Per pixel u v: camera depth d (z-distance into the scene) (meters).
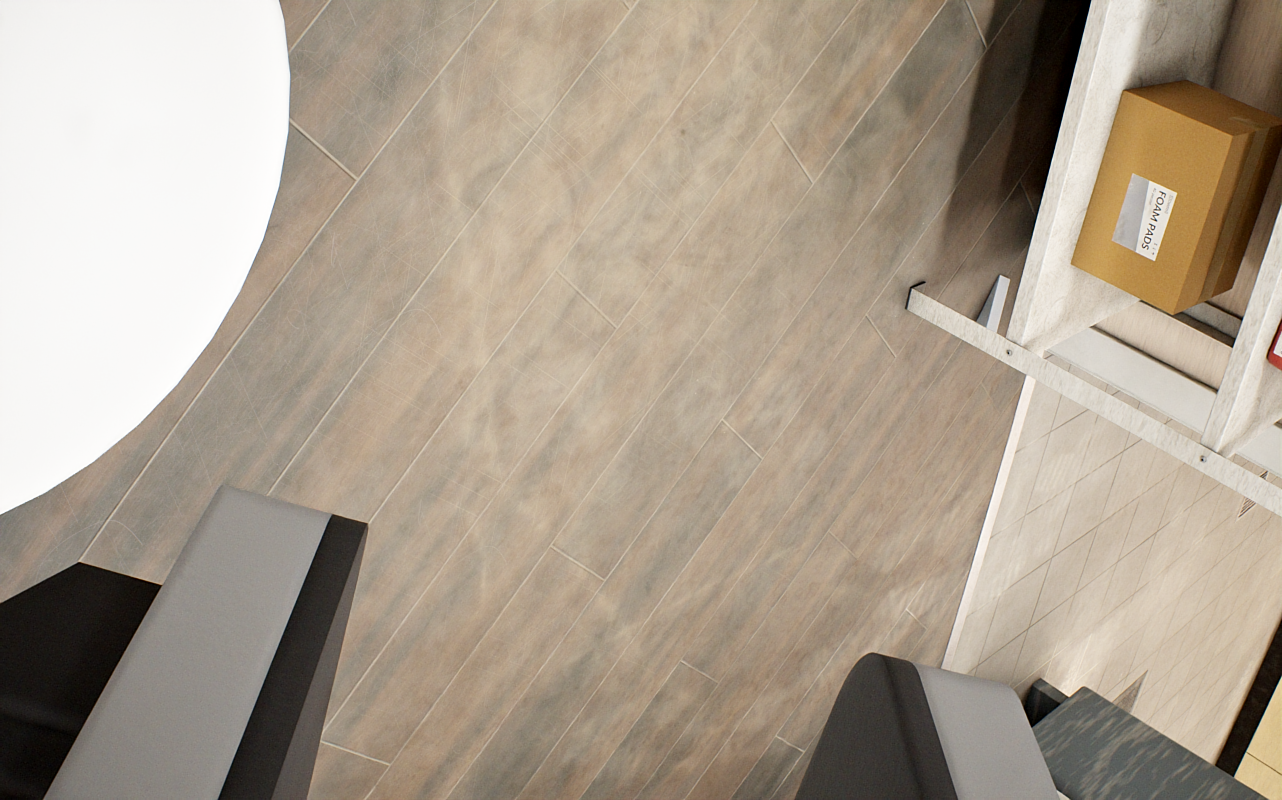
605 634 2.011
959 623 2.926
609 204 1.620
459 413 1.601
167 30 0.537
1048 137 2.274
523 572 1.814
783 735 2.577
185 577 0.056
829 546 2.366
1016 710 0.065
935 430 2.449
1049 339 2.119
